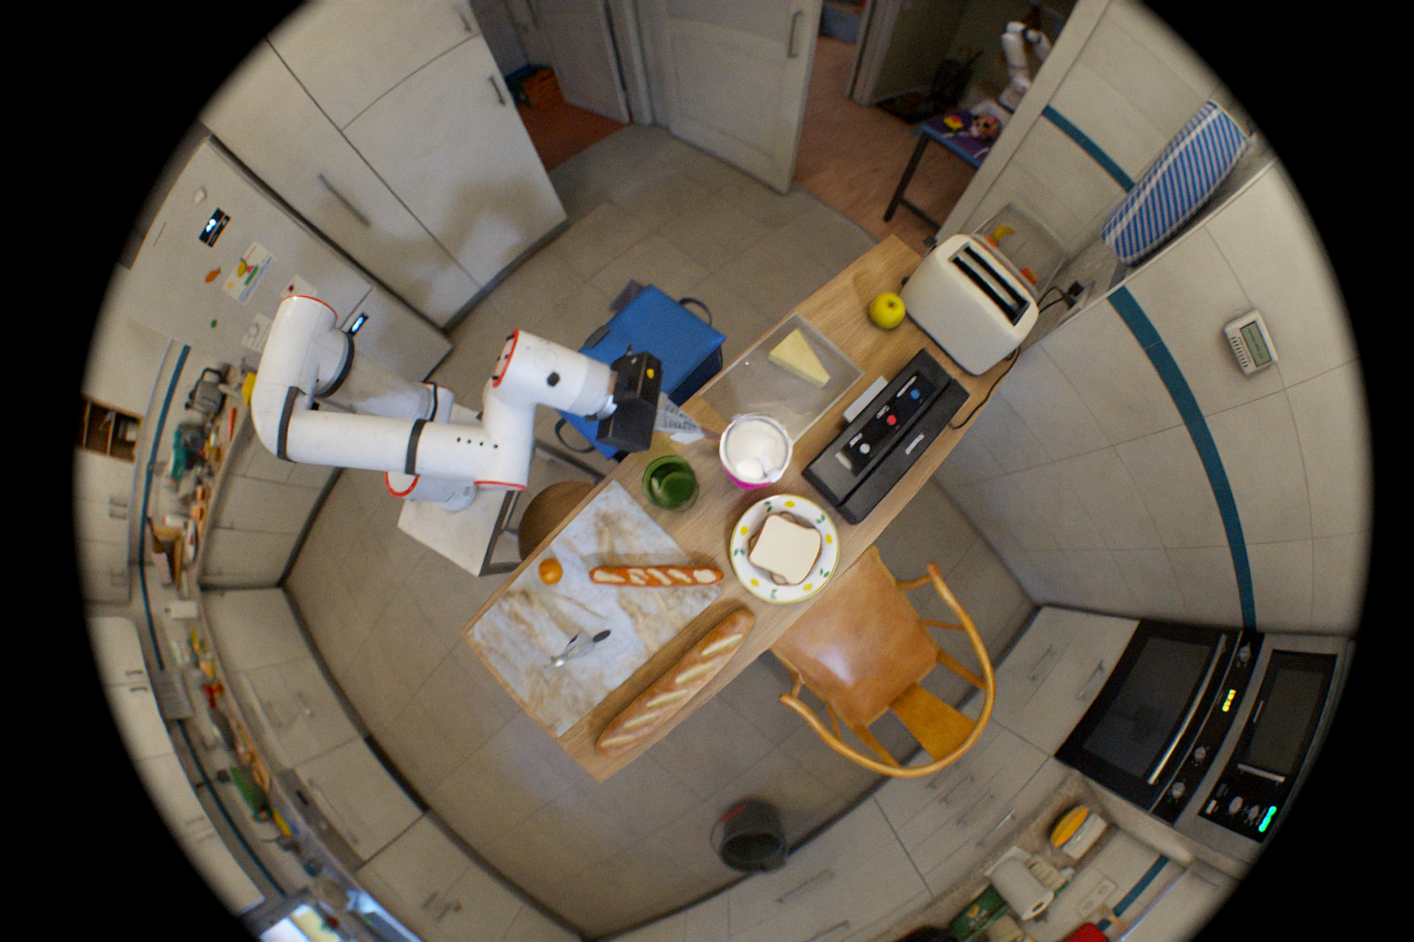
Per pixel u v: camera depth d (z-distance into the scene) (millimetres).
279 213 472
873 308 755
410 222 1062
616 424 530
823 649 1163
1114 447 701
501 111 925
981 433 1180
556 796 1523
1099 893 393
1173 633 680
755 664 1603
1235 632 411
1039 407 872
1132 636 860
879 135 1961
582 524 751
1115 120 359
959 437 767
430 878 1005
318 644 1597
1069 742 808
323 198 631
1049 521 1142
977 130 1059
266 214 423
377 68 361
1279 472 214
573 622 729
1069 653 1131
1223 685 365
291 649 1334
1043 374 784
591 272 1818
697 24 974
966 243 619
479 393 1751
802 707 922
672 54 1249
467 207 1233
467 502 881
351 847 769
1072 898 475
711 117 1619
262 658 1068
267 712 889
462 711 1572
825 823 1499
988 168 928
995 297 619
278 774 695
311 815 705
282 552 1467
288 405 316
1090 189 658
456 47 511
